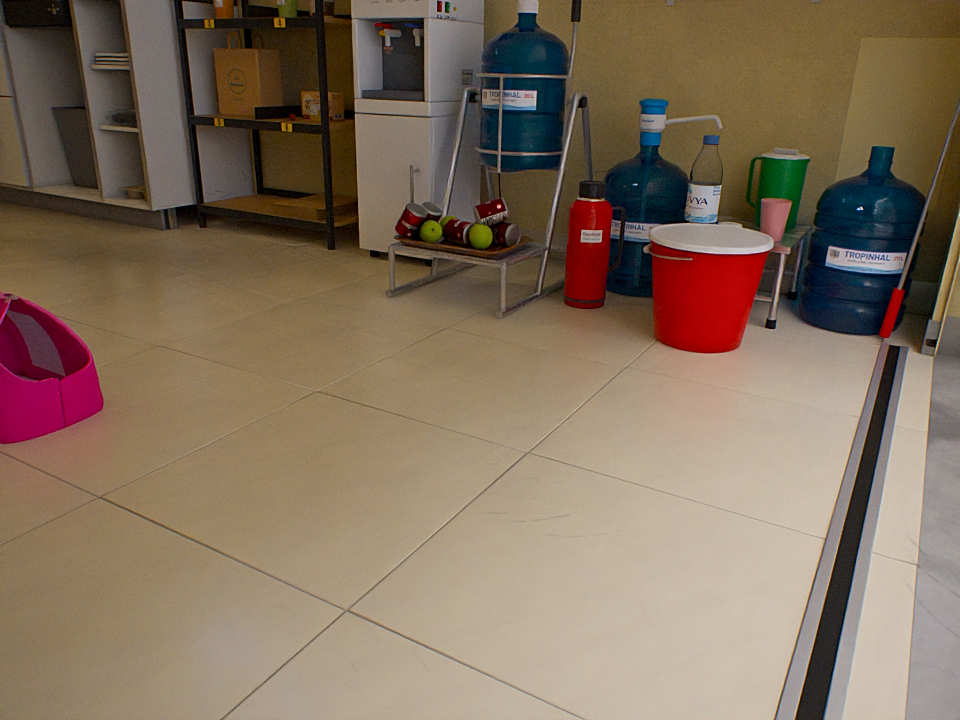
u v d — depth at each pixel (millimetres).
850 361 1843
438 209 2251
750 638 930
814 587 1015
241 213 3016
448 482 1263
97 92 3041
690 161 2419
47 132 3392
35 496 1195
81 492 1209
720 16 2248
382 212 2622
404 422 1472
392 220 2610
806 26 2144
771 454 1382
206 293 2269
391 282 2261
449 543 1101
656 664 885
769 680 866
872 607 987
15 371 1640
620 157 2531
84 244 2838
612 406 1565
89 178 3384
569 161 2628
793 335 2018
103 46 3024
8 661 867
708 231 1925
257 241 2949
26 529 1111
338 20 2622
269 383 1638
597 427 1471
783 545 1115
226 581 1010
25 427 1356
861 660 897
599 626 944
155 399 1548
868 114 2131
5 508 1161
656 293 1906
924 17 2000
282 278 2448
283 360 1768
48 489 1215
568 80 2255
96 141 3079
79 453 1328
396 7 2354
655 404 1579
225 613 951
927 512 1207
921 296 2200
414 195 2532
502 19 2597
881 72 2085
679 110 2389
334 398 1571
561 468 1315
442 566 1050
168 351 1806
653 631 937
